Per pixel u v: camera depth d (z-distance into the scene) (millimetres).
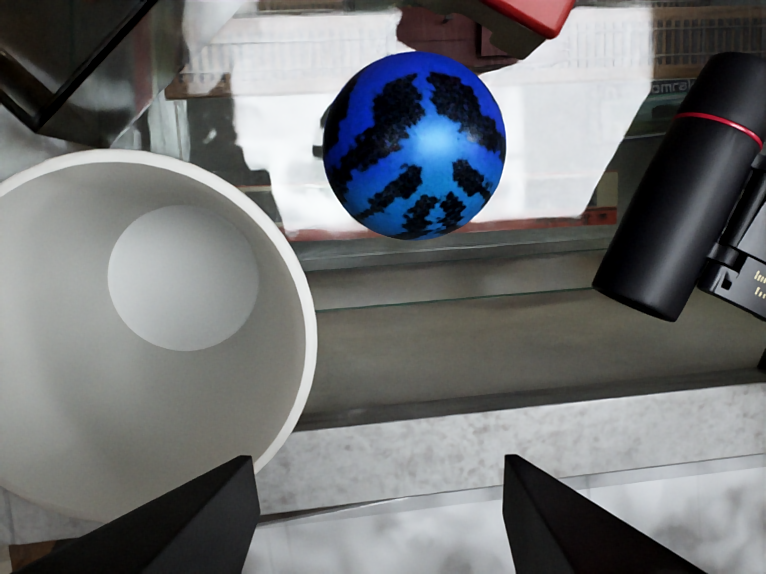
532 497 74
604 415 293
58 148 450
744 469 431
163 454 175
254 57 445
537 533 72
